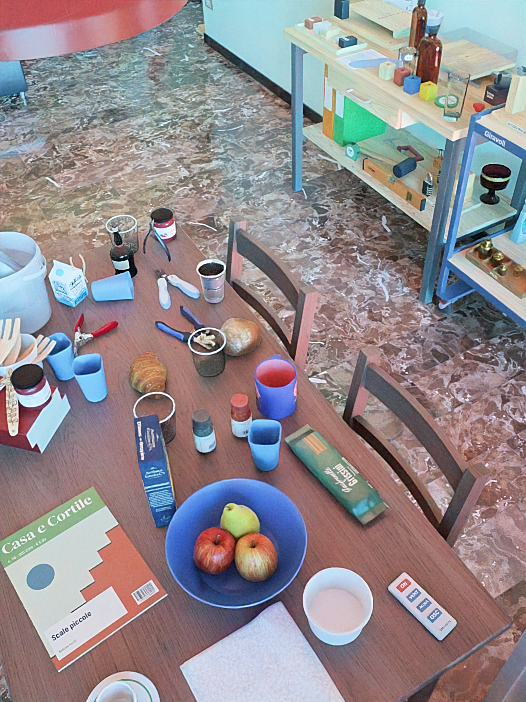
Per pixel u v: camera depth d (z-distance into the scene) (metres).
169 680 1.081
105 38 0.710
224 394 1.509
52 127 4.060
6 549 1.249
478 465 1.223
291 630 1.113
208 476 1.355
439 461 1.328
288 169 3.624
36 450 1.406
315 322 2.761
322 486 1.329
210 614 1.155
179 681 1.079
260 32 4.171
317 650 1.106
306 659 1.079
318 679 1.057
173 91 4.360
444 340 2.663
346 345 2.661
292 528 1.218
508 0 2.474
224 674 1.080
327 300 2.856
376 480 1.335
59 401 1.439
